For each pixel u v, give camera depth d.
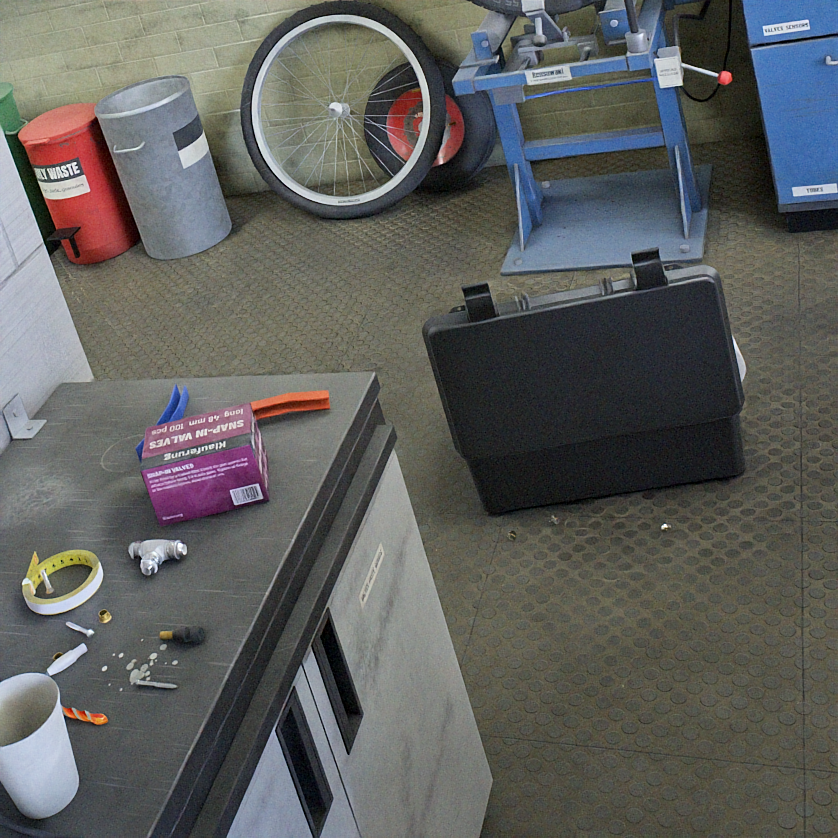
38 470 1.580
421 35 3.774
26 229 1.765
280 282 3.535
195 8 4.045
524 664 2.000
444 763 1.592
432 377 2.851
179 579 1.298
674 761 1.759
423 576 1.616
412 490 2.494
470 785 1.661
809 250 2.877
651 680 1.898
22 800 1.052
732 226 3.080
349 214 3.772
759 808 1.657
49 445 1.629
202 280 3.701
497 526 2.321
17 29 4.356
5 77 4.457
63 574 1.365
